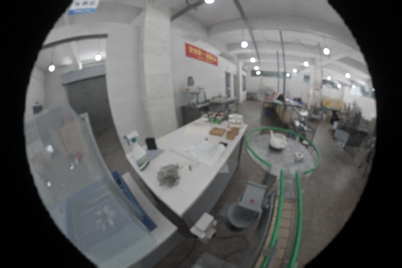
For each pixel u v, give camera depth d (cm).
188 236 57.6
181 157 69.0
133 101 151.7
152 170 55.7
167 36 149.7
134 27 105.3
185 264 28.1
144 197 49.4
